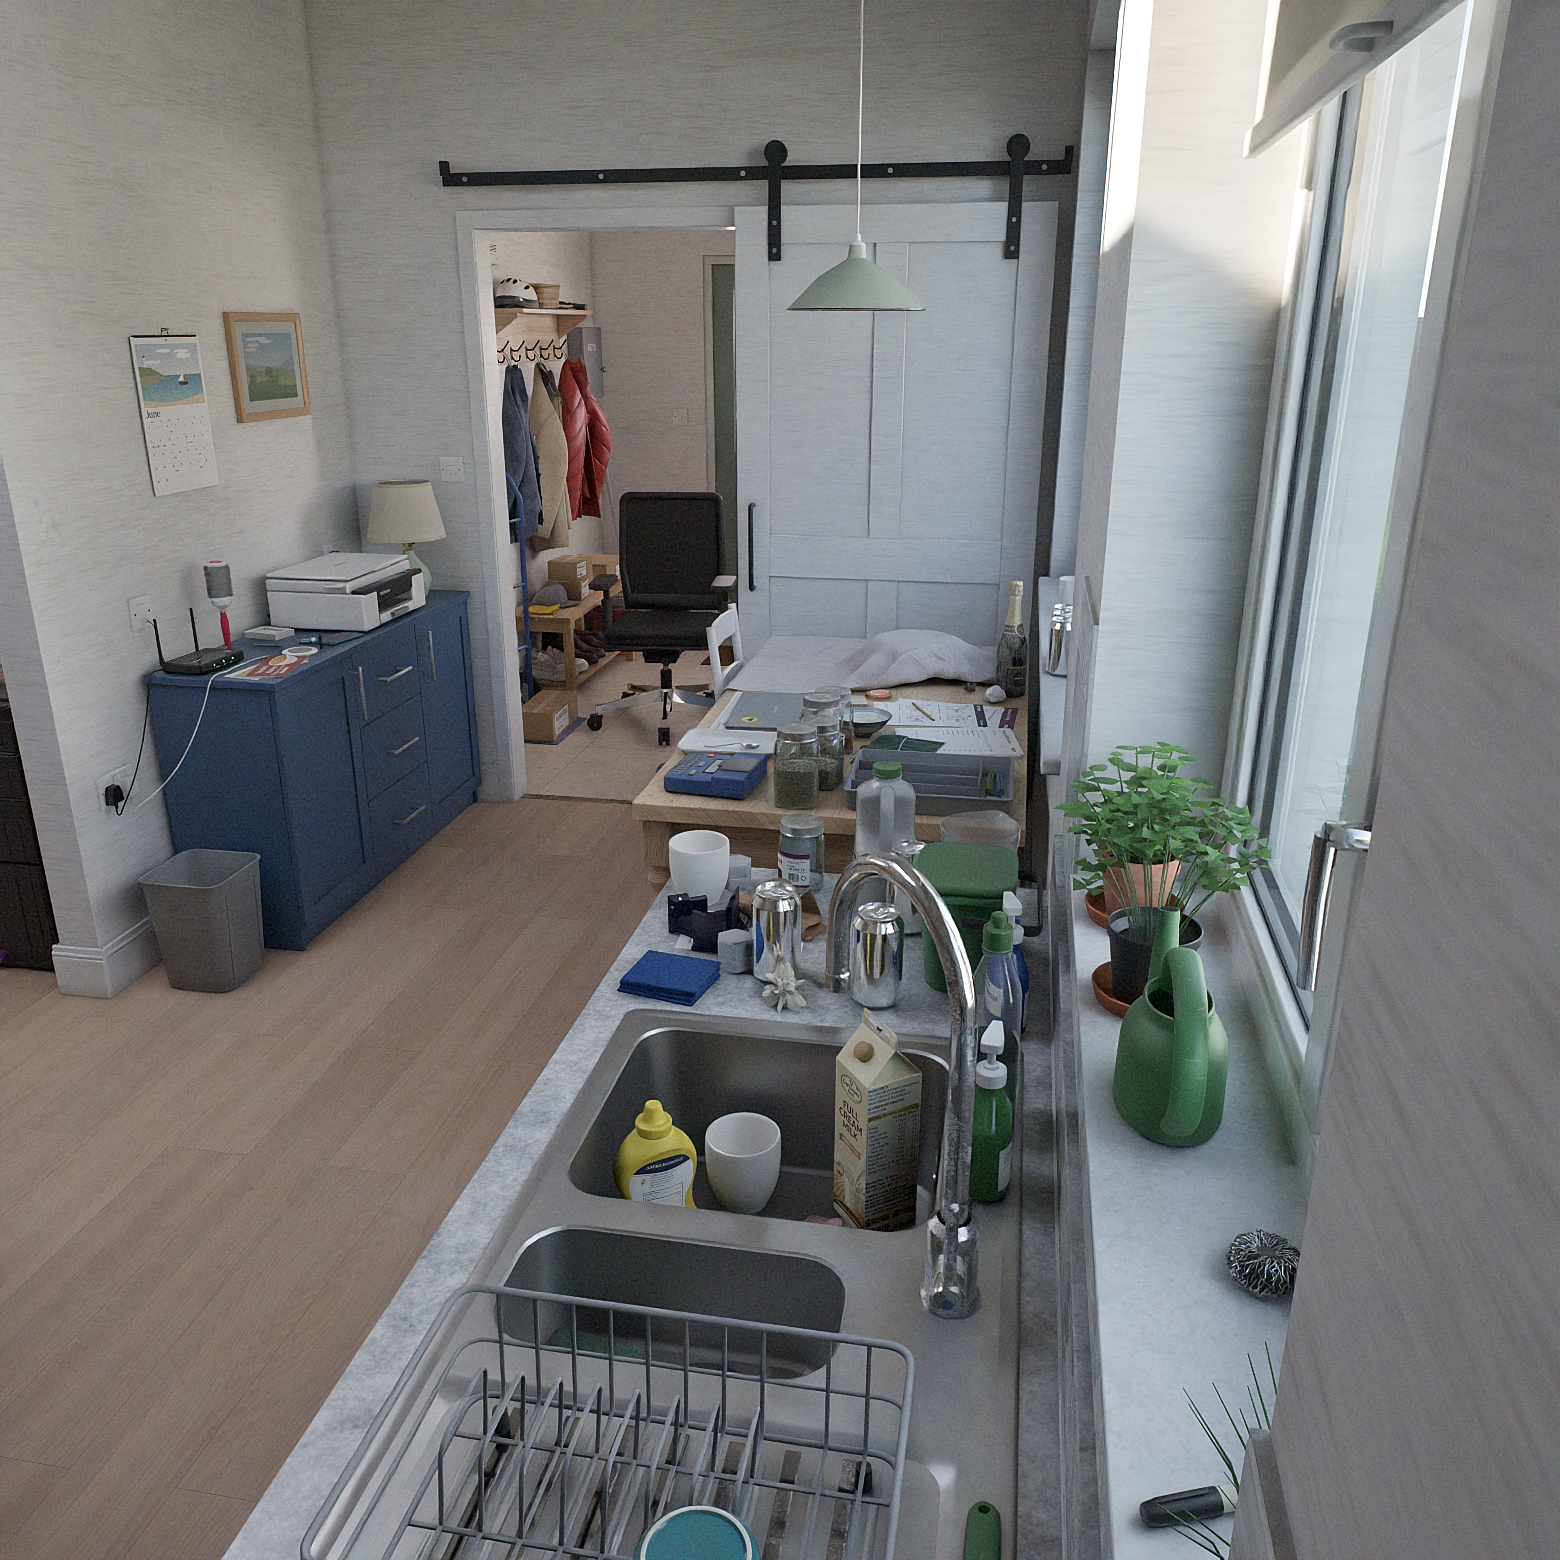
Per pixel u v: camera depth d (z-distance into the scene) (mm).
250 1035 3328
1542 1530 218
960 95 3876
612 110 4072
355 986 3574
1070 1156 1200
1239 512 1455
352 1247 2565
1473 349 290
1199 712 1538
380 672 4082
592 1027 1604
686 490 7267
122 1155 2848
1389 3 772
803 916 1894
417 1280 1180
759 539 4376
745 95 3986
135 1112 3003
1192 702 1536
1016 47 3806
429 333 4418
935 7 3811
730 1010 1643
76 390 3263
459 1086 3106
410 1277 1183
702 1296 1242
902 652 3719
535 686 5991
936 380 4108
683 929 1842
